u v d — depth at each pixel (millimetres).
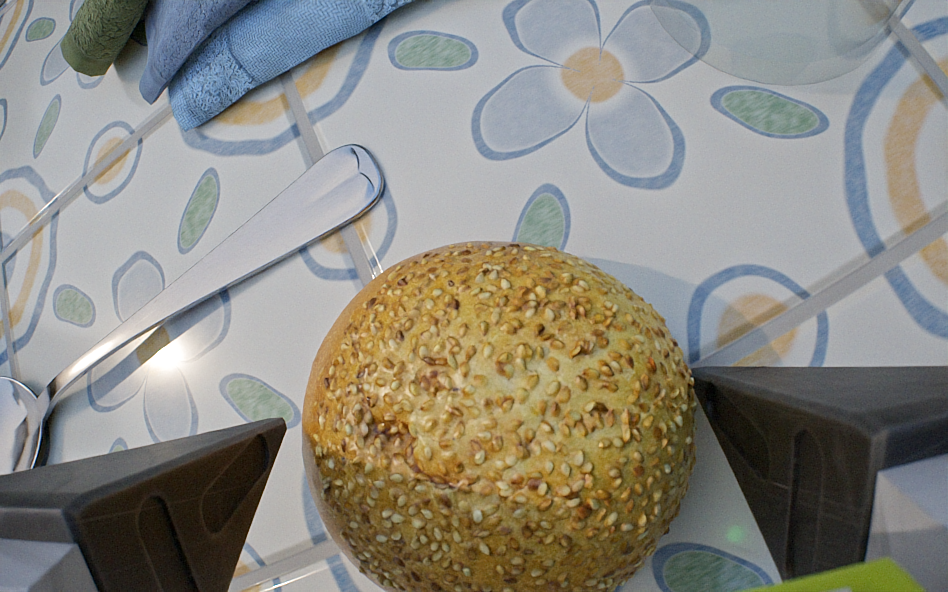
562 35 130
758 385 74
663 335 92
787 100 112
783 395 65
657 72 122
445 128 134
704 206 114
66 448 153
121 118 172
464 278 93
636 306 92
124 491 60
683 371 90
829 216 106
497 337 85
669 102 120
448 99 136
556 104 127
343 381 94
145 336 150
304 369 133
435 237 130
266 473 98
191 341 145
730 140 114
